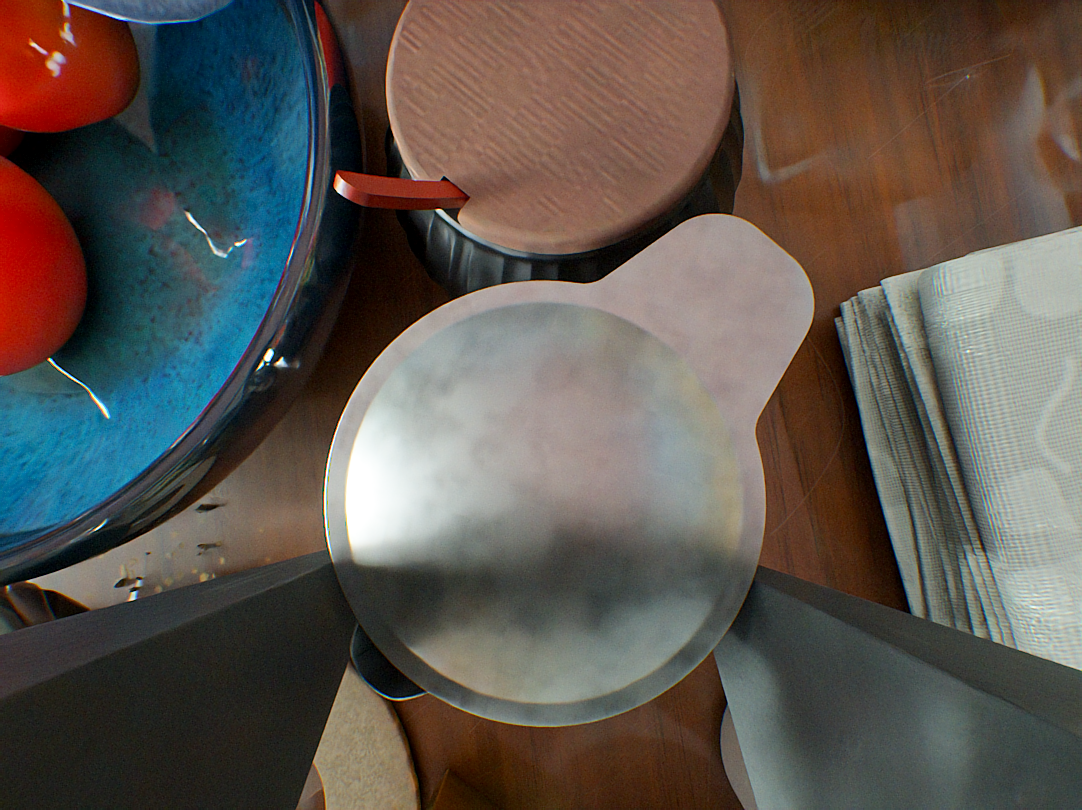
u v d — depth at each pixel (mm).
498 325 80
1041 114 159
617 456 73
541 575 72
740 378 79
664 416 76
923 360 119
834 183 161
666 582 74
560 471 72
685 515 74
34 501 133
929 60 162
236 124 151
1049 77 159
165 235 153
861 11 164
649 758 154
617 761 154
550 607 73
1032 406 103
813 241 161
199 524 167
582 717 77
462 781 155
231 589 61
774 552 155
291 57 134
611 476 73
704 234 81
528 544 72
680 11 99
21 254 124
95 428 145
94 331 152
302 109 135
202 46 150
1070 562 102
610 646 74
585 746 155
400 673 87
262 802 62
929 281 111
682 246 81
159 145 154
